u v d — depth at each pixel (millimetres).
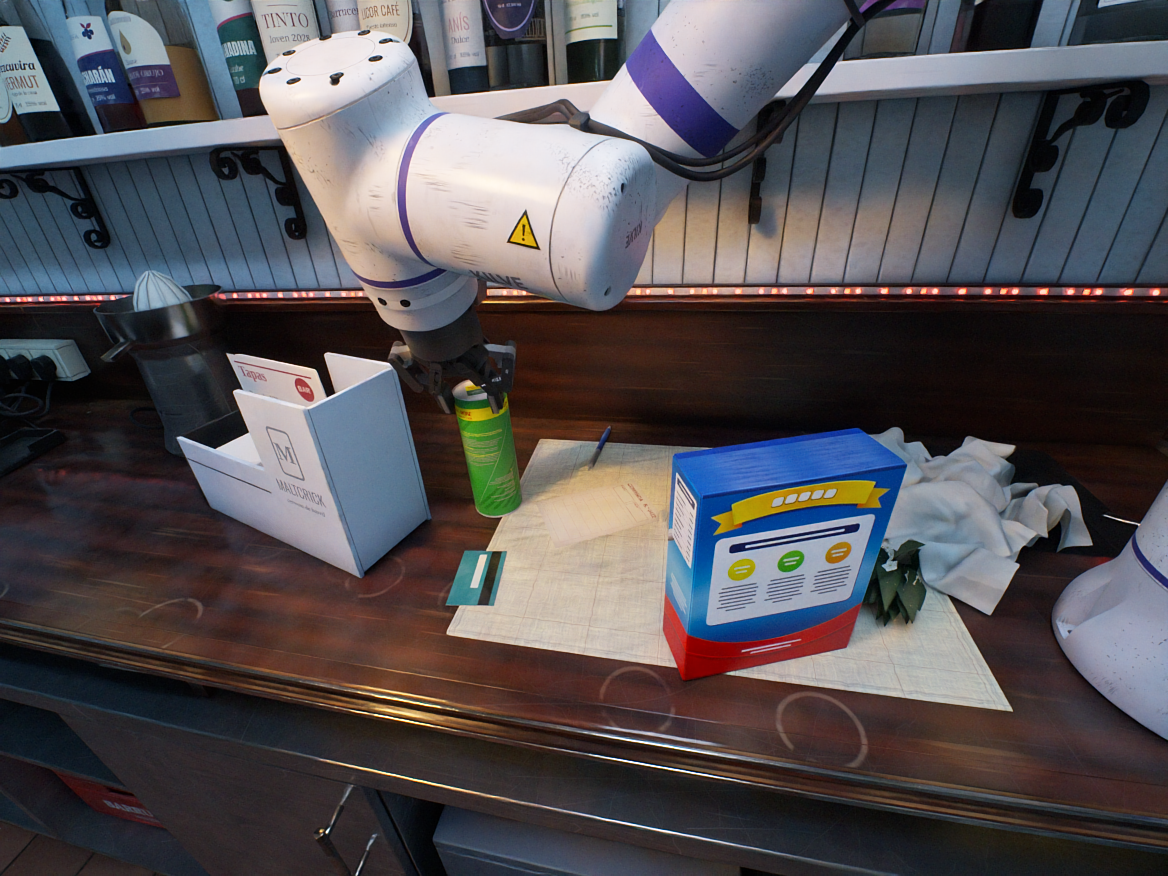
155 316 751
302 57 308
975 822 373
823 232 706
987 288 685
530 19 541
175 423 847
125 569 634
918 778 378
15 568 646
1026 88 538
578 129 343
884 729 411
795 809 497
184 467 850
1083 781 366
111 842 1137
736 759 401
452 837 723
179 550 661
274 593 585
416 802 721
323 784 600
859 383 779
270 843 757
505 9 532
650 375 844
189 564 636
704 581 398
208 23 733
